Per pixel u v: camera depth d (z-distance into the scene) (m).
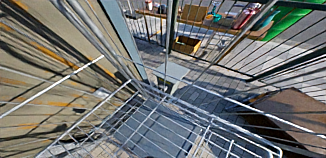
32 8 0.285
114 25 0.482
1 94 0.359
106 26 0.475
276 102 0.865
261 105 0.856
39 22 0.304
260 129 0.975
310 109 0.817
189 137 0.954
